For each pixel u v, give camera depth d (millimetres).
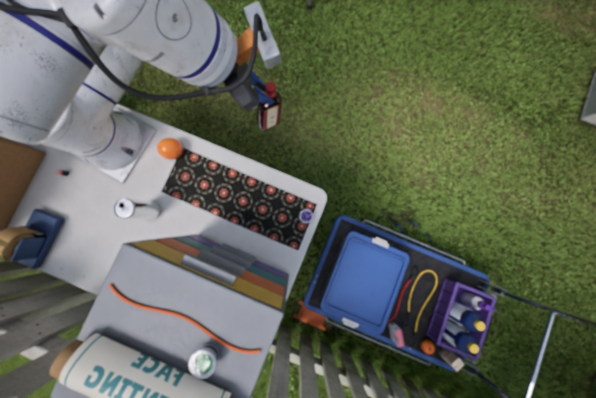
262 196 927
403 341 1295
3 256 779
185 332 499
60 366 436
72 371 432
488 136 1690
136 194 923
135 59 753
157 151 940
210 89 400
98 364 444
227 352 496
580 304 1602
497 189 1672
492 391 1531
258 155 1674
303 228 917
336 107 1714
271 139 1684
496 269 1621
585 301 1606
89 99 698
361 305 1223
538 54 1746
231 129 1684
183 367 493
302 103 1714
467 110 1723
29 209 914
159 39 288
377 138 1696
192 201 922
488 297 1302
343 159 1676
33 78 303
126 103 1682
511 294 1296
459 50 1743
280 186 932
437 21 1775
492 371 1561
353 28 1771
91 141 754
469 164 1685
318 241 1621
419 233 1632
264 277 706
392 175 1673
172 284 508
